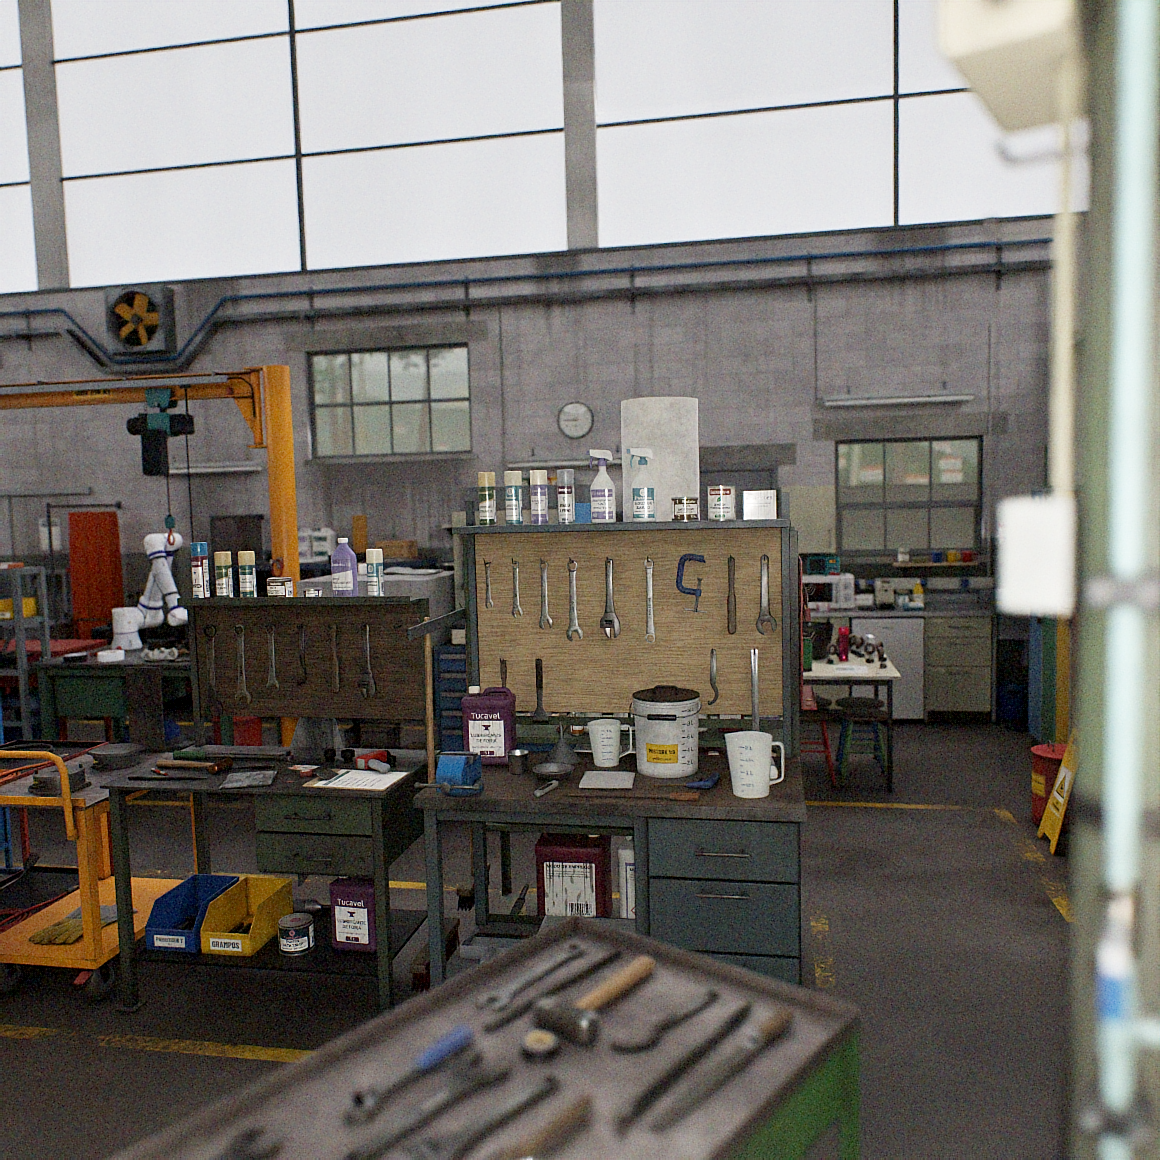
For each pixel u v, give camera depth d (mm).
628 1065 1531
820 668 6245
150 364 9227
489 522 3644
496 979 1818
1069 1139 1017
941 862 4888
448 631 6233
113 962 3788
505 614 3779
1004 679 8221
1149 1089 936
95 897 3619
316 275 9040
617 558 3679
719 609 3624
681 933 3148
